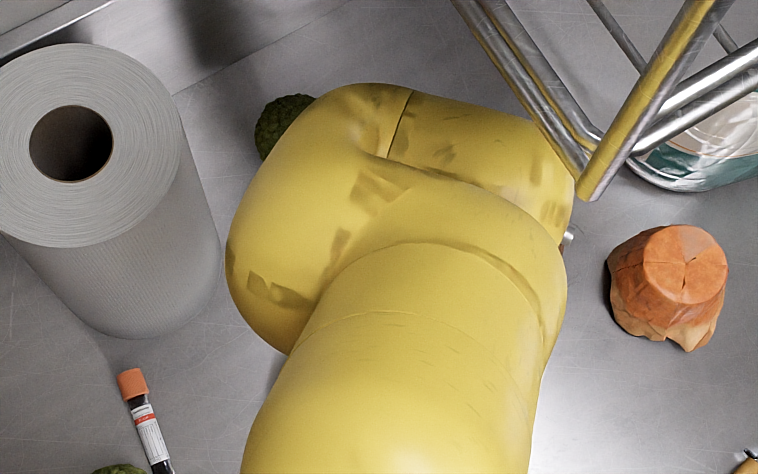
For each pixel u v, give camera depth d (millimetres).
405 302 362
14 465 806
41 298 838
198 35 822
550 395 829
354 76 892
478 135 507
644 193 873
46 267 664
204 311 839
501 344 364
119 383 809
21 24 722
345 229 422
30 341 829
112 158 625
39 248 620
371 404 314
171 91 875
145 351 829
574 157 411
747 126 744
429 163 507
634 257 807
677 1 449
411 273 380
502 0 403
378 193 430
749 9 449
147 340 832
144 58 809
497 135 506
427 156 508
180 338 833
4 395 819
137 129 630
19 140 626
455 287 376
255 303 433
